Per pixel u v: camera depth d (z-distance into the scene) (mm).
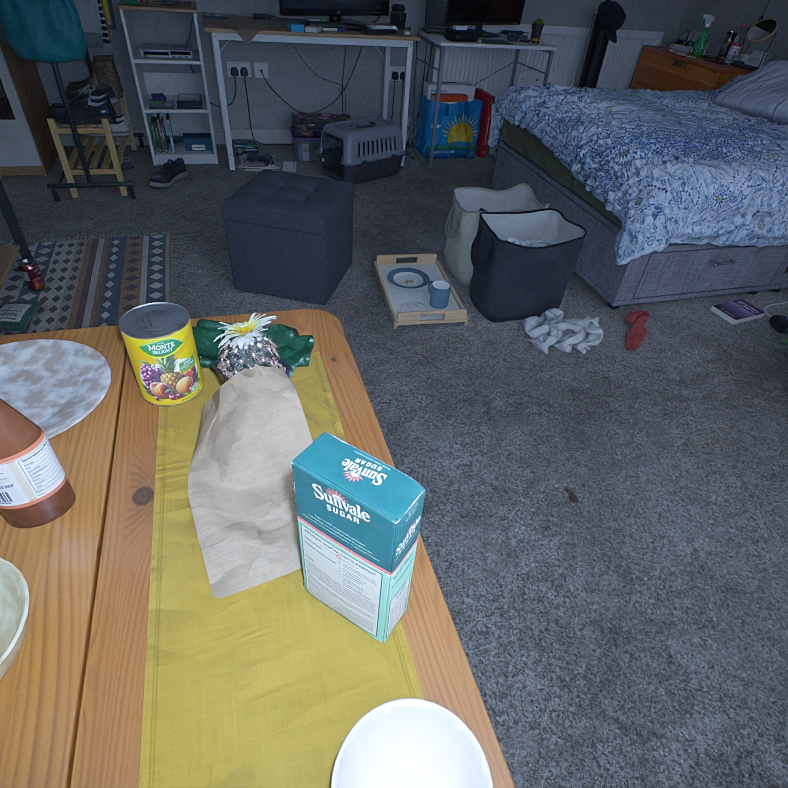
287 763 388
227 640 450
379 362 1967
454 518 1465
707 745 1088
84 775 373
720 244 2188
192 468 583
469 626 1239
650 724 1109
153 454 597
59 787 367
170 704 411
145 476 573
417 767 382
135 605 467
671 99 2851
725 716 1132
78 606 462
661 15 3986
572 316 2314
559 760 1048
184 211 2823
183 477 575
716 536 1485
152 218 2731
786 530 1520
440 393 1860
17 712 399
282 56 3470
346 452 382
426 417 1762
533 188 2768
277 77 3538
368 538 372
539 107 2605
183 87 3381
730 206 2050
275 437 582
